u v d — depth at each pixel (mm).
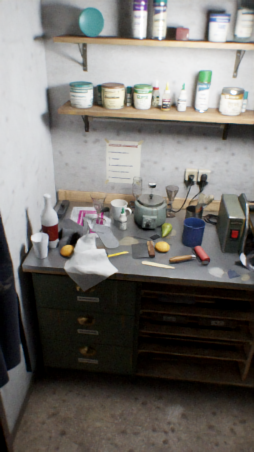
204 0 1692
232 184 2134
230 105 1755
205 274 1678
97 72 1897
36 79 1782
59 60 1886
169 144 2051
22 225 1740
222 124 1808
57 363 2083
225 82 1860
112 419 1947
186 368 2122
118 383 2135
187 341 2259
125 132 2042
